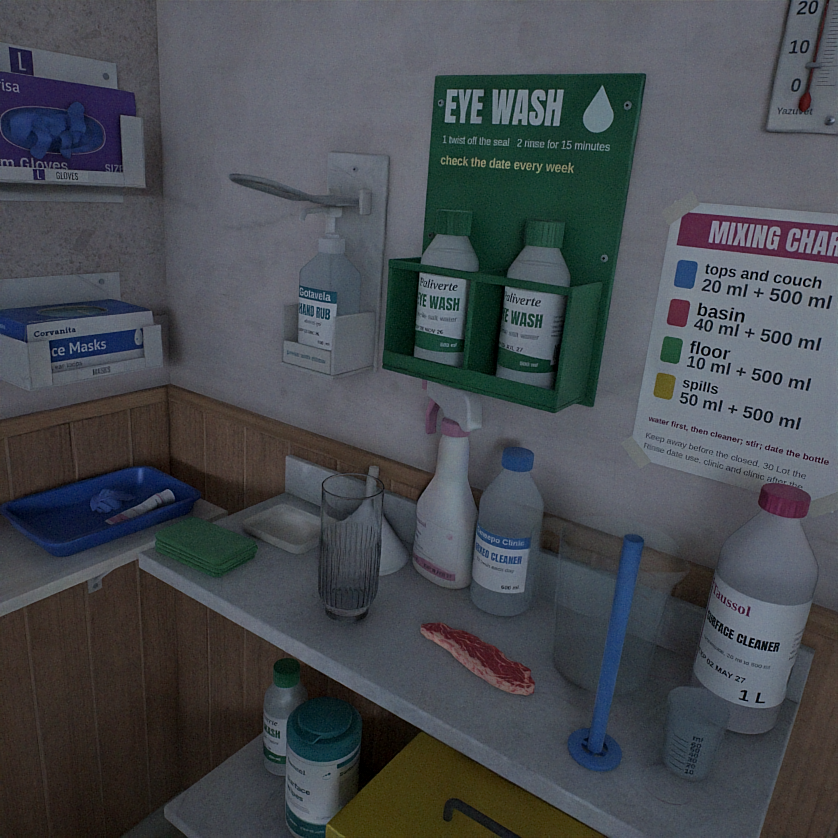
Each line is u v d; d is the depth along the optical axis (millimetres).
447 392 845
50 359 961
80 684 1261
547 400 754
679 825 581
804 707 749
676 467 778
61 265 1063
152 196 1157
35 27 958
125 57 1066
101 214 1095
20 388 1056
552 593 876
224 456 1214
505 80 789
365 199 913
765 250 683
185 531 928
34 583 905
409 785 948
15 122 901
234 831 1036
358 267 960
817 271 662
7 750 1175
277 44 970
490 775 974
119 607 1290
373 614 827
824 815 761
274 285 1071
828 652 723
